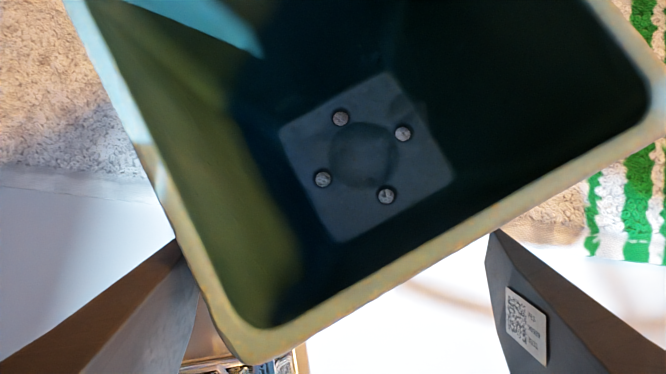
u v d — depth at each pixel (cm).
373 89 18.1
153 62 12.5
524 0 10.7
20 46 20.7
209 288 8.7
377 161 17.4
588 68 9.9
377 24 16.7
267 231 13.8
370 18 16.4
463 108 15.7
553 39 10.4
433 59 16.0
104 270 18.7
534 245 16.8
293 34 15.4
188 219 9.0
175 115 11.7
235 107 16.6
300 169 17.8
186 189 9.6
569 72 10.5
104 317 7.9
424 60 16.4
